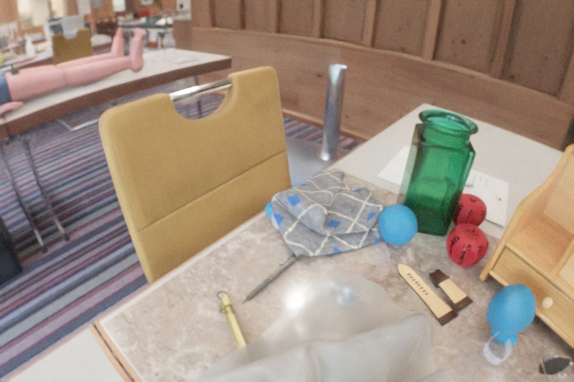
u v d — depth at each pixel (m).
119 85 1.361
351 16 2.219
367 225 0.526
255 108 0.631
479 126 1.038
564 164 0.384
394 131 0.930
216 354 0.343
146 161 0.469
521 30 1.517
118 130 0.419
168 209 0.523
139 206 0.476
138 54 1.469
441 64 1.914
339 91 1.405
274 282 0.443
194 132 0.530
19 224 1.546
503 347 0.342
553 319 0.333
